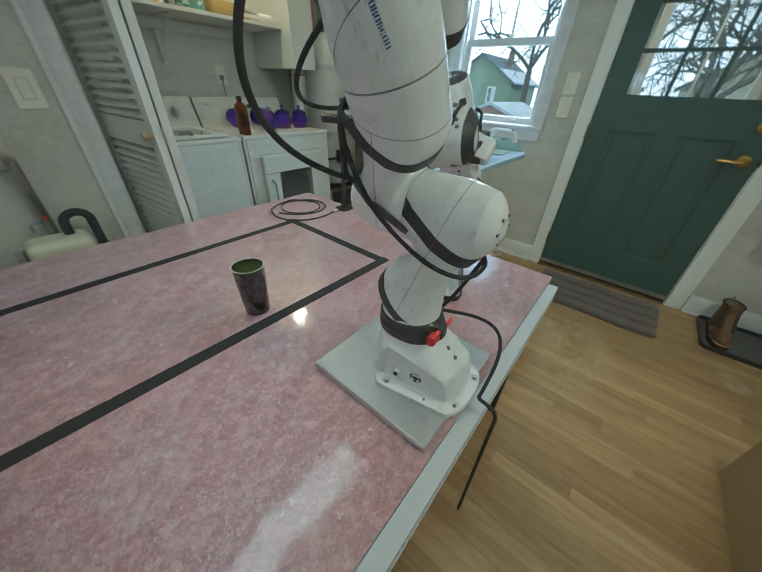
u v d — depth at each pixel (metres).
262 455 0.475
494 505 1.042
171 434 0.496
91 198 1.310
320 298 0.830
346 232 1.210
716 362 1.666
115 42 0.956
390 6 0.226
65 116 1.157
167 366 0.613
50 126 1.146
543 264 2.535
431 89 0.280
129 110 1.132
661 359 1.667
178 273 0.904
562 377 1.530
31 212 1.191
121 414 0.522
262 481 0.444
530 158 2.289
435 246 0.403
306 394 0.571
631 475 1.145
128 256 0.976
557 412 1.359
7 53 1.016
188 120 2.058
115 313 0.741
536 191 2.356
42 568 0.356
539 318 0.804
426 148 0.321
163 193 1.288
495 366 0.568
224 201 1.913
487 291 0.895
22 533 0.382
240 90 2.449
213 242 1.085
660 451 1.228
